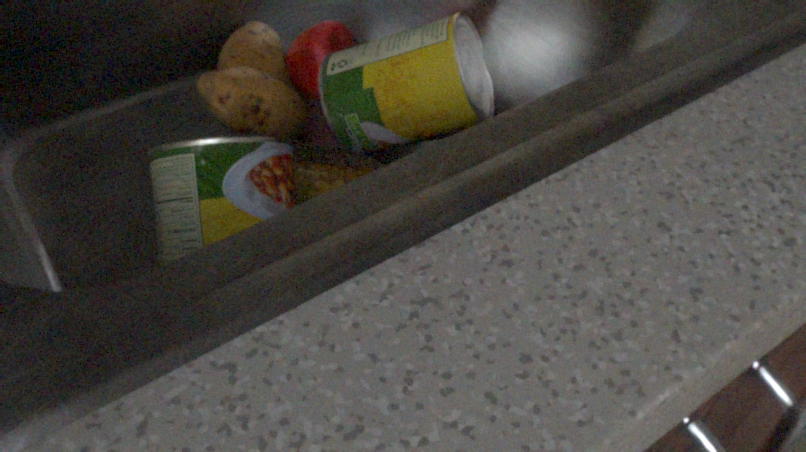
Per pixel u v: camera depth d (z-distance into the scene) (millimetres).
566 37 441
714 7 344
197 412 191
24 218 479
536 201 250
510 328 212
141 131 548
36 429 184
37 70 521
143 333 205
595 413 192
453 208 242
